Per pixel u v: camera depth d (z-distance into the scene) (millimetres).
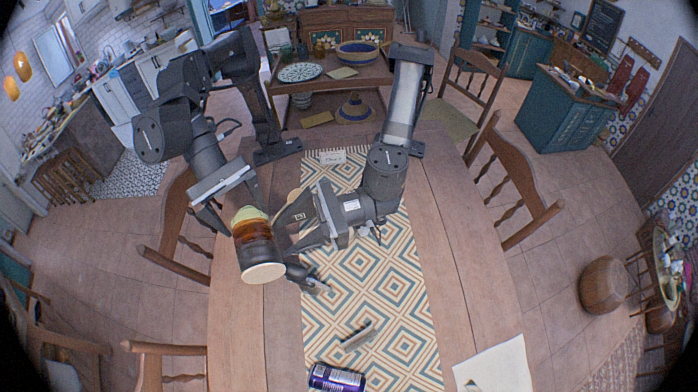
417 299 468
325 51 1200
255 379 331
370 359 379
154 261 383
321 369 332
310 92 1317
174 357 737
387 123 395
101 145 1520
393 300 470
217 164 274
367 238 577
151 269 1091
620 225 1145
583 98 1191
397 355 382
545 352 717
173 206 497
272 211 630
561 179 1571
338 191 673
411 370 355
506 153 630
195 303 1003
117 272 1003
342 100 1397
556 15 2056
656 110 836
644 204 1126
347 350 374
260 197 335
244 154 780
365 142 806
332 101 1391
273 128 647
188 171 583
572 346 668
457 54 1233
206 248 1253
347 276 512
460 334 401
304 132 846
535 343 780
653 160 980
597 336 624
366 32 2261
